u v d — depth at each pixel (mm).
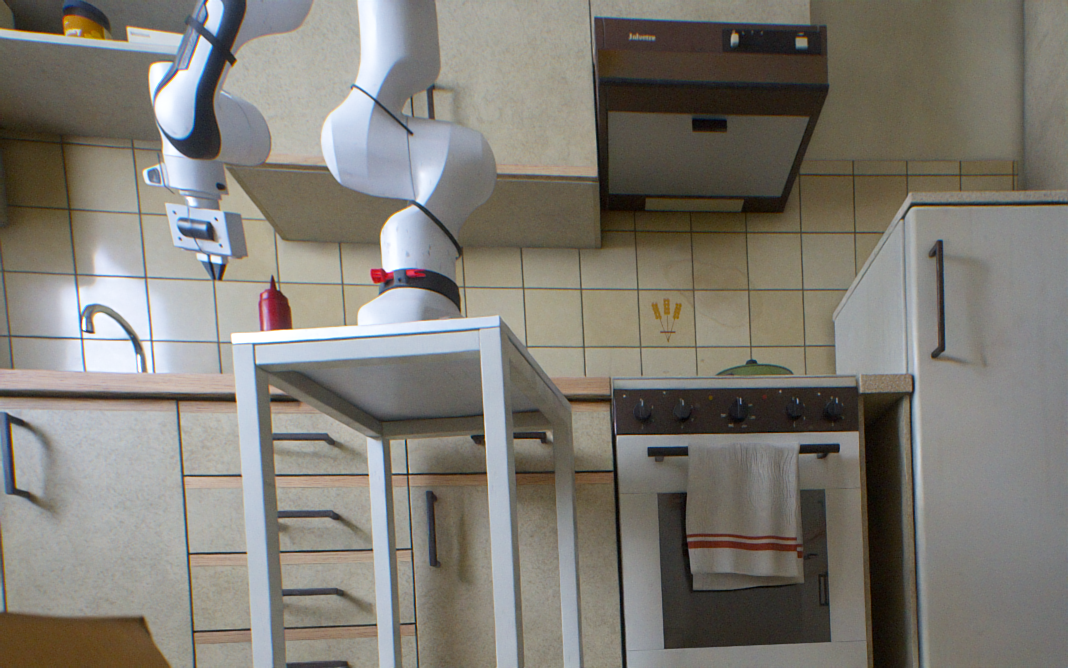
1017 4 2296
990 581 1679
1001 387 1678
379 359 1126
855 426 1650
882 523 1832
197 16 1278
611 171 2013
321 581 1558
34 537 1506
